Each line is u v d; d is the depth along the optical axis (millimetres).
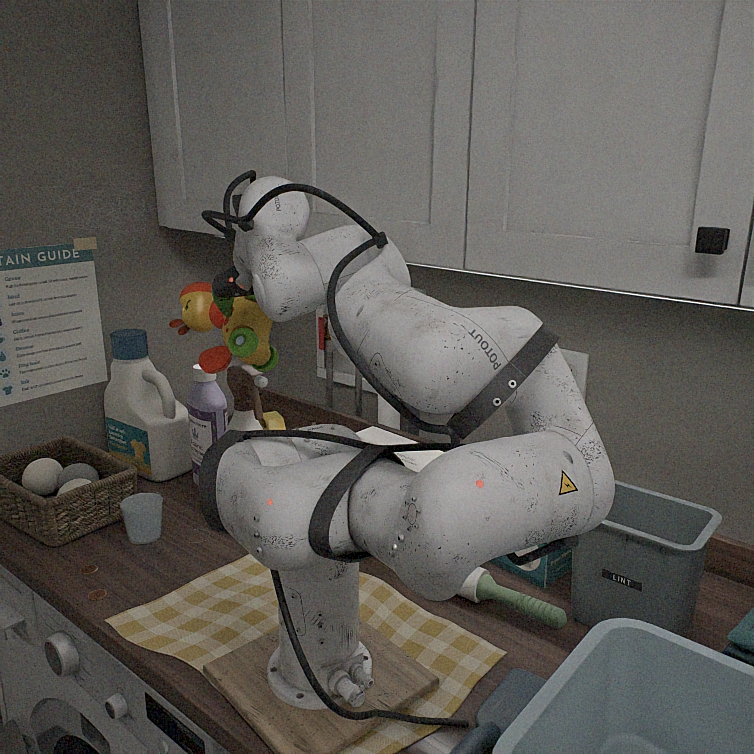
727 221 764
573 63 839
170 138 1351
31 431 1371
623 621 789
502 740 631
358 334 601
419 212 1028
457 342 538
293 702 818
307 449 748
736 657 879
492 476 498
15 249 1281
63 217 1335
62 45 1276
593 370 1261
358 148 1074
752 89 723
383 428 1498
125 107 1383
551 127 873
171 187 1384
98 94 1340
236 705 826
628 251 838
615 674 787
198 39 1249
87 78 1319
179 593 1044
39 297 1330
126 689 1008
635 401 1224
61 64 1280
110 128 1369
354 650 842
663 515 985
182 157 1353
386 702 827
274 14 1111
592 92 832
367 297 610
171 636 954
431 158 995
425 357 534
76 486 1214
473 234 969
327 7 1052
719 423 1143
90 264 1391
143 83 1401
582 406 567
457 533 481
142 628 971
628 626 782
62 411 1409
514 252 935
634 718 795
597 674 761
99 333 1433
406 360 543
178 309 1563
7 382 1317
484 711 809
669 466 1212
